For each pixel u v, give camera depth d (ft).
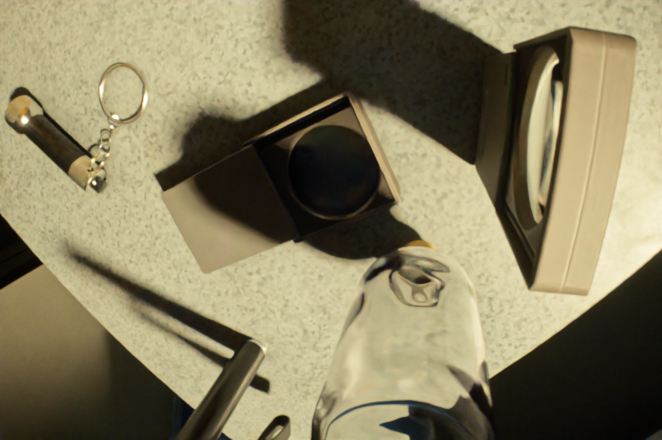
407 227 0.538
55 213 0.691
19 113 0.567
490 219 0.507
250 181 0.523
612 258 0.480
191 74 0.535
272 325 0.649
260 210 0.534
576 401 3.888
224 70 0.522
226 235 0.558
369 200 0.510
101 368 3.645
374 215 0.544
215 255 0.574
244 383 0.589
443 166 0.499
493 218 0.505
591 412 3.891
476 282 0.541
